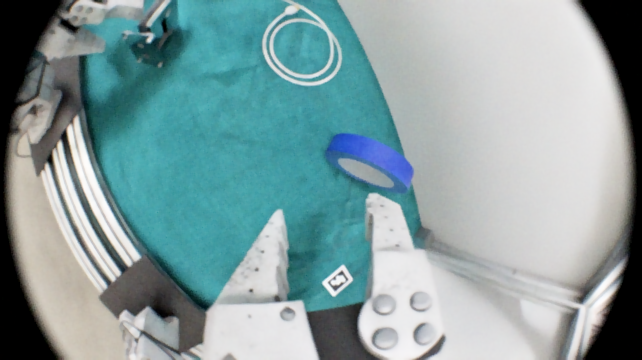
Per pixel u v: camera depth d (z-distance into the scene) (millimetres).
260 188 272
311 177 307
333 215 335
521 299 208
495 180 248
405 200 423
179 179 217
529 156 174
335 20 286
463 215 342
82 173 114
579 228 91
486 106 206
